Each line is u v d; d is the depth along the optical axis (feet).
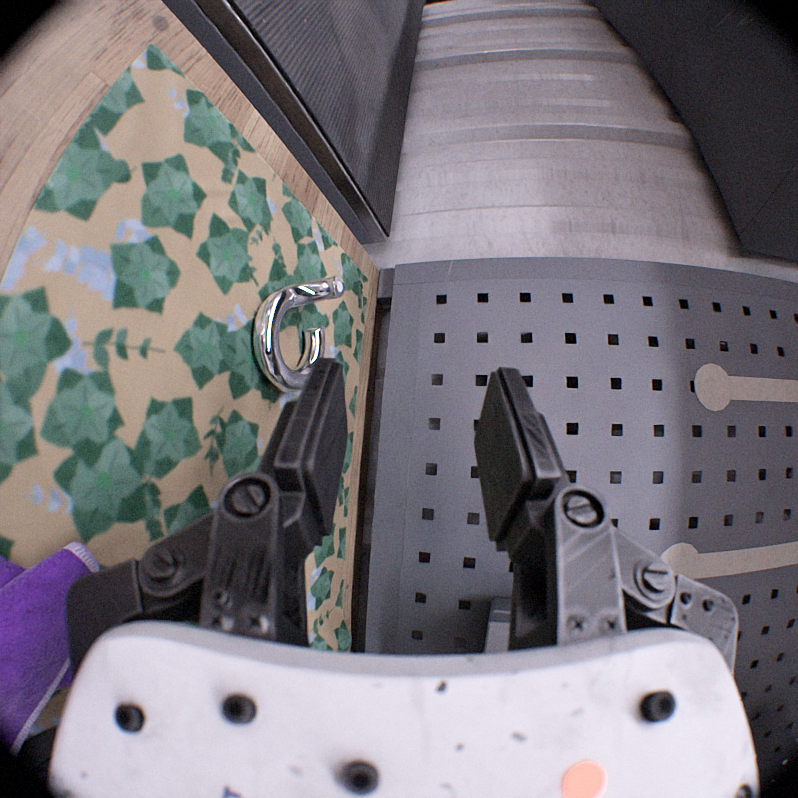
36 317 0.207
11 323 0.180
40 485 0.213
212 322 0.461
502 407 0.261
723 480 0.661
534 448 0.216
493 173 1.191
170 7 0.262
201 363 0.446
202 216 0.410
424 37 1.575
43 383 0.222
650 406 0.764
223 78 0.365
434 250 1.220
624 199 1.029
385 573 0.895
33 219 0.178
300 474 0.199
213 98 0.363
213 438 0.472
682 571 0.653
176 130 0.321
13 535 0.173
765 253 0.808
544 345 0.878
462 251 1.186
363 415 1.024
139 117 0.259
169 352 0.389
